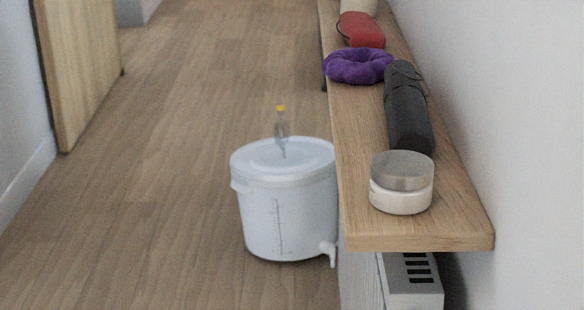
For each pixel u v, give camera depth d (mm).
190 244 2254
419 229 679
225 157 2808
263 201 2050
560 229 507
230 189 2572
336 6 1433
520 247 600
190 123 3122
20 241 2291
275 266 2137
